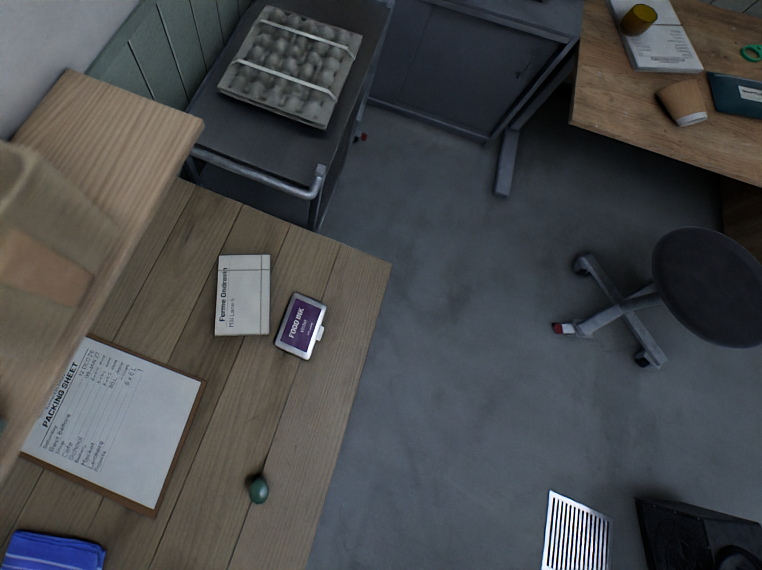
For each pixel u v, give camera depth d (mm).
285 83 1202
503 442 1565
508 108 1906
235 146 1174
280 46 1255
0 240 389
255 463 886
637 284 1839
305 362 975
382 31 1380
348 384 957
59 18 714
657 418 1608
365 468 1521
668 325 1763
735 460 1549
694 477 1523
